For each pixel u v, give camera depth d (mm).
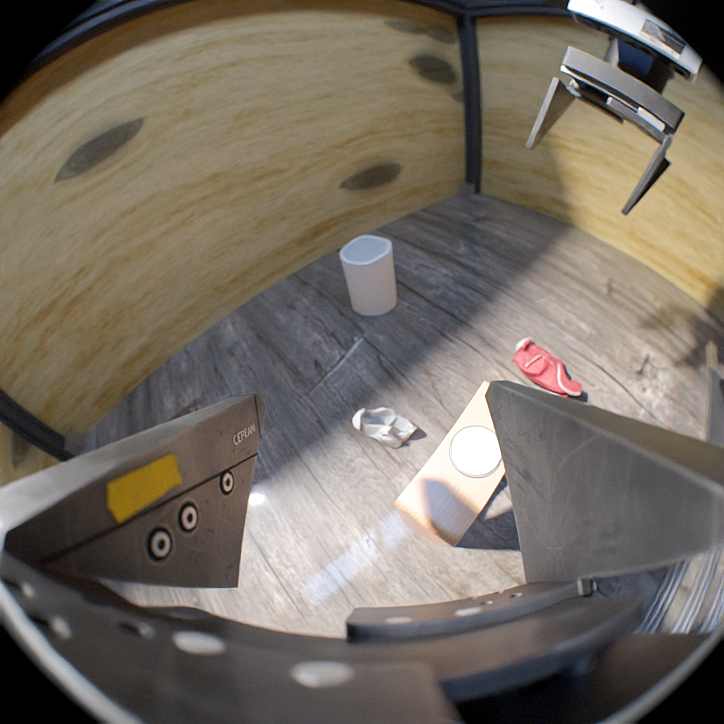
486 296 417
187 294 417
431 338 379
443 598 183
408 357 364
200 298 439
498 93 442
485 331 372
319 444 305
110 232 261
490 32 296
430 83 423
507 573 185
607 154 350
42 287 206
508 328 369
